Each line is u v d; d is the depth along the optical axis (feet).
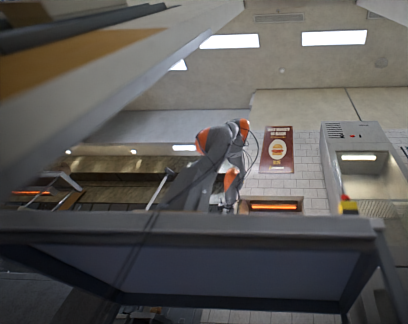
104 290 3.080
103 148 11.982
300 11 8.089
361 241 1.627
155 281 2.953
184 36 2.126
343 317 3.074
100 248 2.218
